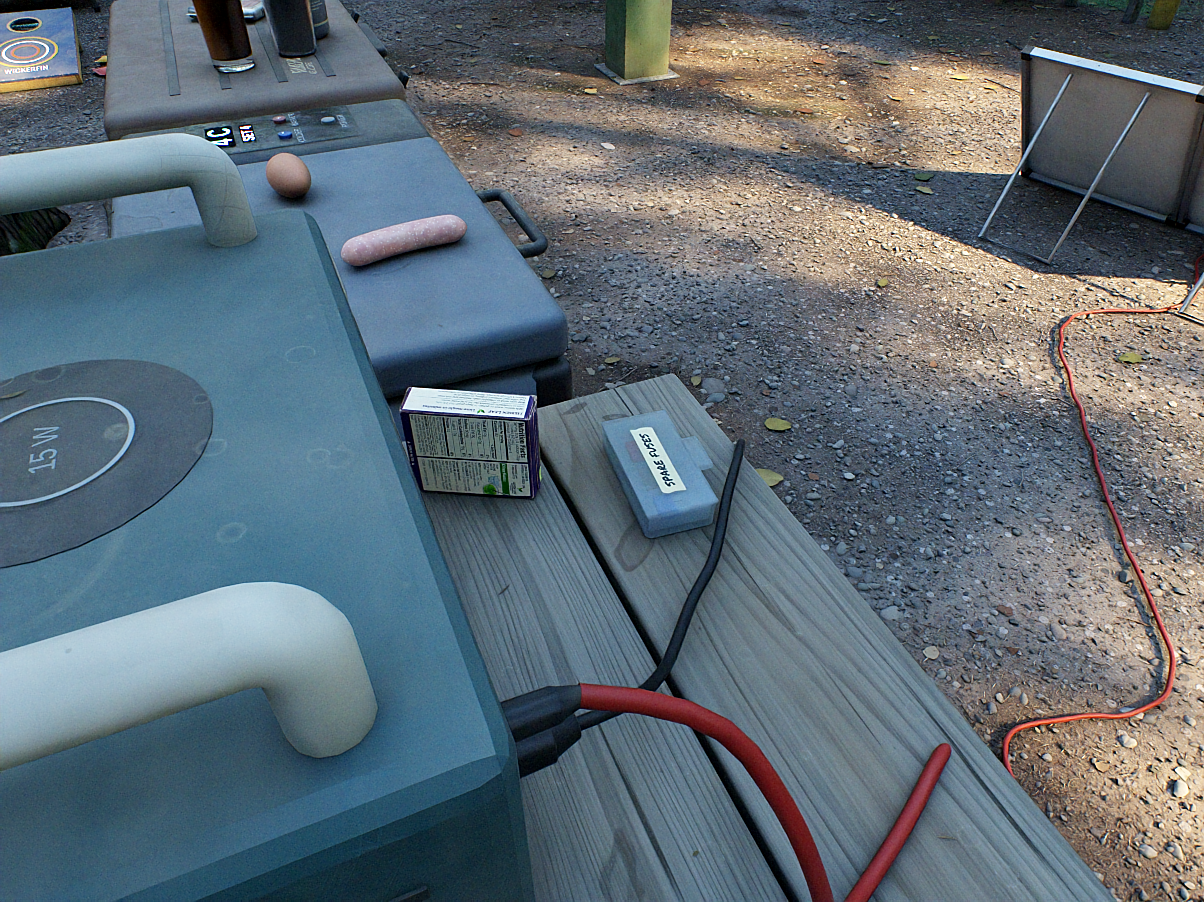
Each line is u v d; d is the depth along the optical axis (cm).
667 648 44.8
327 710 17.9
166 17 146.9
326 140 98.9
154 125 112.7
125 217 83.3
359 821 18.3
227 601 16.3
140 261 36.4
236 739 19.3
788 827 27.7
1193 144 230.6
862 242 255.2
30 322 32.7
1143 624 146.8
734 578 51.5
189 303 33.8
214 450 27.0
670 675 46.6
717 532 51.9
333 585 22.8
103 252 37.0
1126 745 129.1
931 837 39.6
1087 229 261.8
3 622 21.8
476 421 52.4
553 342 71.2
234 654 15.9
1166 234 259.3
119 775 18.6
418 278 74.3
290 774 18.7
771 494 57.2
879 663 46.9
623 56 361.9
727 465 59.4
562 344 71.8
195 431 27.6
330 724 18.2
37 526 24.3
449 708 19.9
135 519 24.6
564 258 246.9
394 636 21.5
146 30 141.1
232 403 28.8
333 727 18.3
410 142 98.5
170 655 15.6
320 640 16.9
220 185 35.7
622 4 349.8
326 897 19.1
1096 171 267.7
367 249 74.3
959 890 37.8
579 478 58.3
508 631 48.5
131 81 121.0
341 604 22.3
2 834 17.6
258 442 27.3
